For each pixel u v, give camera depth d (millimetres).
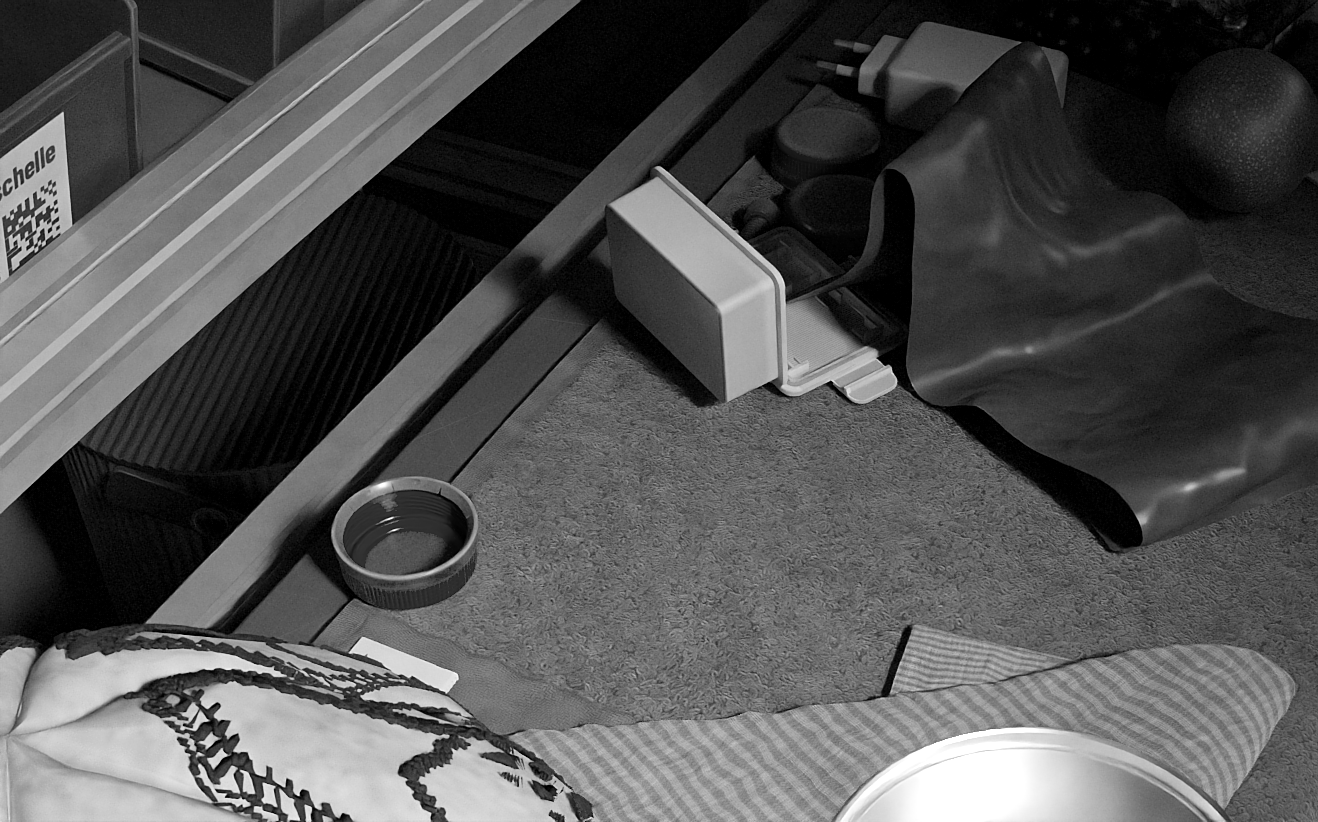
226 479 1157
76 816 198
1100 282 590
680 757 476
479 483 560
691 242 558
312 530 580
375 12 536
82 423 437
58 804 199
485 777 229
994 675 495
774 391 590
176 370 1220
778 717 486
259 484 1163
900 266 592
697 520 547
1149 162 689
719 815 462
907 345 607
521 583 528
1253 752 462
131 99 461
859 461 565
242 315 1263
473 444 579
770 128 714
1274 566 528
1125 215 608
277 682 224
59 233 460
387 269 1297
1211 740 459
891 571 530
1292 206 667
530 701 495
